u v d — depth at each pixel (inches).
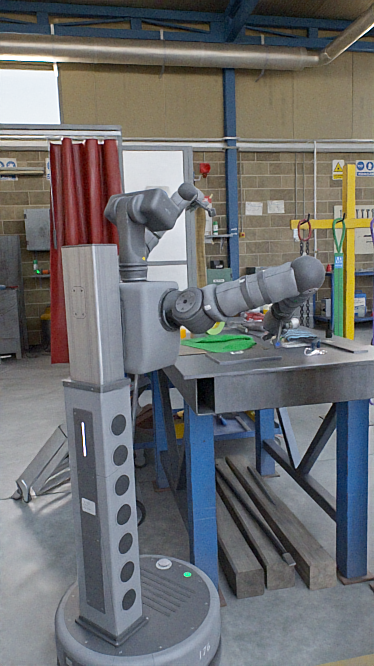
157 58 267.33
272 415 101.30
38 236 271.42
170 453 85.03
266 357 60.03
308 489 80.93
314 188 307.41
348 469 66.69
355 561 68.78
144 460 108.83
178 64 272.93
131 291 46.15
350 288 129.20
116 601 47.24
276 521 78.08
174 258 171.69
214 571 64.70
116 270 45.53
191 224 170.61
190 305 45.01
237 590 65.73
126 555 47.99
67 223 156.60
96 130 161.69
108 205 51.08
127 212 48.16
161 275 171.56
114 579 46.88
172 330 48.64
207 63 274.25
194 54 269.34
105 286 44.56
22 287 267.47
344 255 128.77
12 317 243.22
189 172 168.22
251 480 92.45
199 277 186.10
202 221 183.39
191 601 53.18
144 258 49.68
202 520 63.44
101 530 46.81
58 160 160.49
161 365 48.99
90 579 48.73
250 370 55.40
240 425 119.56
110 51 260.91
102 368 44.83
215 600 53.32
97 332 44.31
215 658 51.59
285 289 42.30
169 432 87.06
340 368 59.30
